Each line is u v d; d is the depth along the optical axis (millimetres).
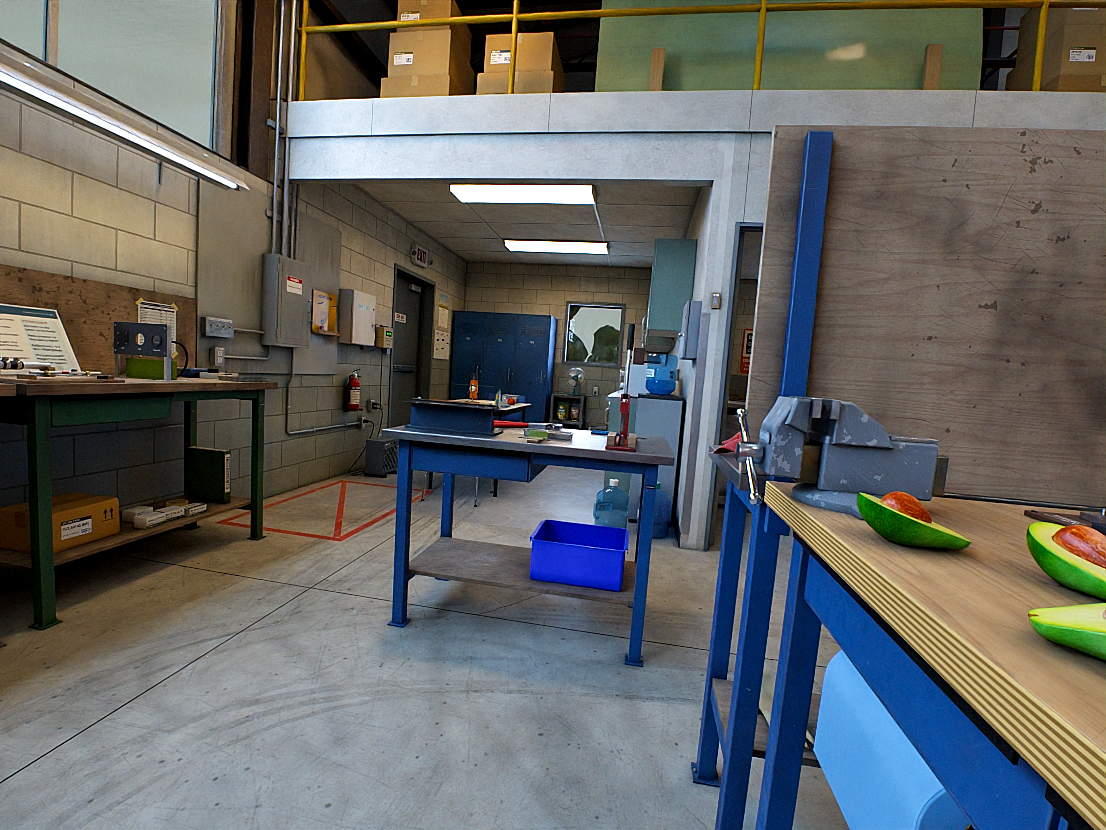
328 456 4307
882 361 851
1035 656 306
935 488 671
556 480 4947
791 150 850
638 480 3625
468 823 1133
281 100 3409
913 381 845
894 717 483
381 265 4892
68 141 2157
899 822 498
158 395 2110
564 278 6945
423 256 5672
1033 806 308
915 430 850
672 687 1709
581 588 1954
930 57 3146
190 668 1607
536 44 3399
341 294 4238
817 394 873
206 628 1851
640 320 6814
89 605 1936
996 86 5875
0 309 1918
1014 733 274
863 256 844
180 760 1237
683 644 2000
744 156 2936
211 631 1834
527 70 3423
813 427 745
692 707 1608
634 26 3561
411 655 1789
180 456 2874
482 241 5988
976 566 473
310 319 3890
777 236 865
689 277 3786
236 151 3225
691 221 4504
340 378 4384
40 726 1298
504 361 6707
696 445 3110
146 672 1566
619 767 1335
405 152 3286
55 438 2220
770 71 3414
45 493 1728
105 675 1532
